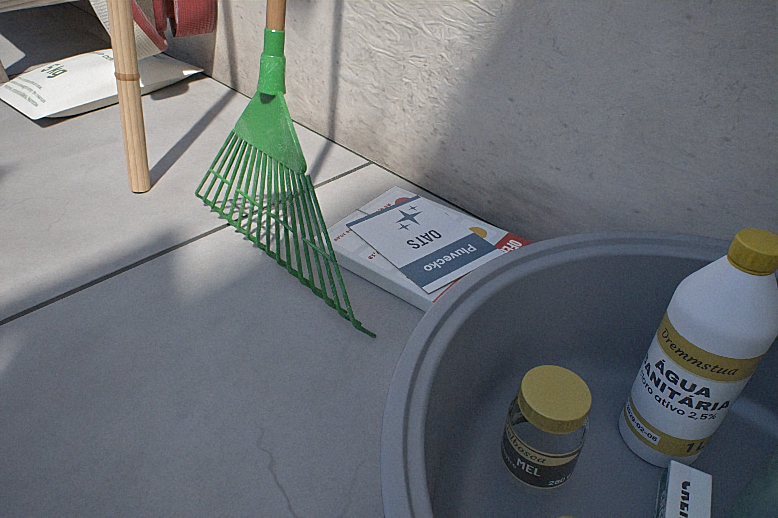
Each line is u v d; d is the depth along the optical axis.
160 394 0.629
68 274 0.807
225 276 0.801
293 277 0.798
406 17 0.850
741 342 0.422
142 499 0.528
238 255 0.842
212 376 0.650
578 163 0.729
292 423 0.596
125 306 0.750
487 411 0.588
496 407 0.595
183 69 1.425
